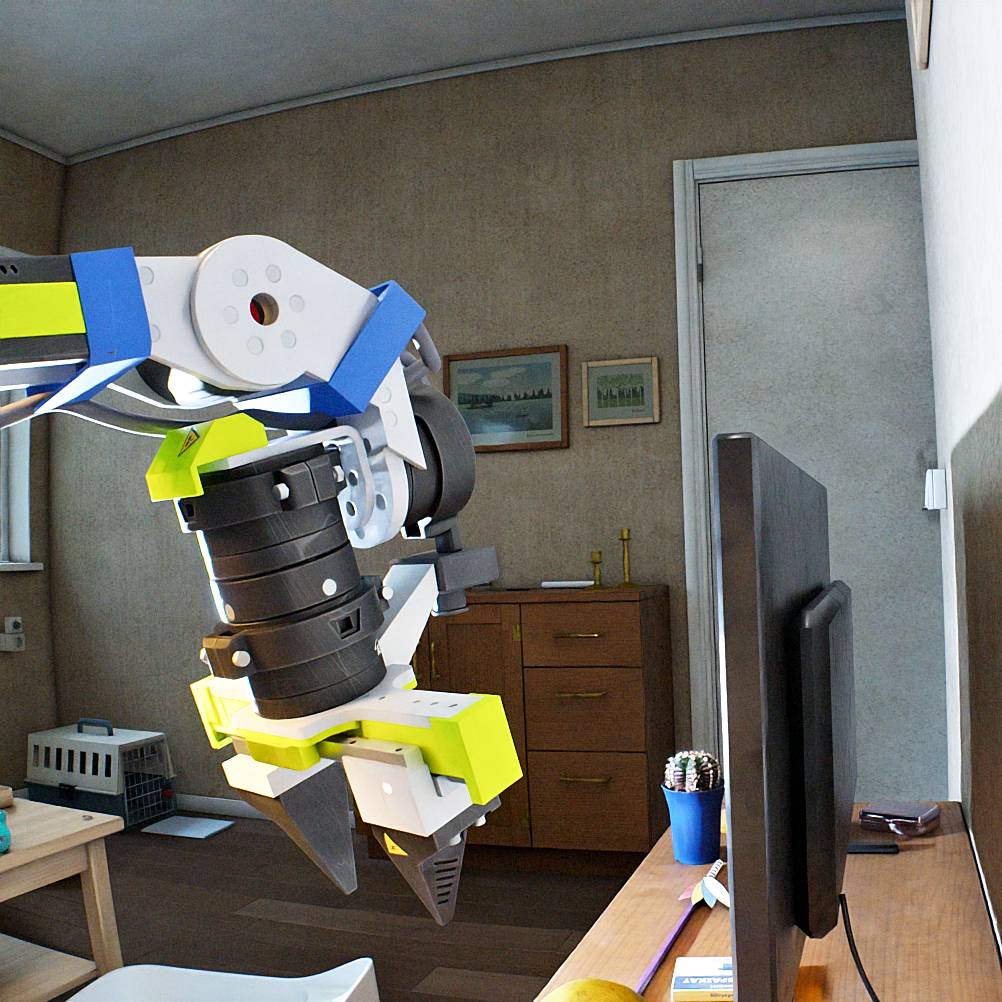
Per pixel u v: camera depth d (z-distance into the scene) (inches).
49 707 127.40
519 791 101.14
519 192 118.73
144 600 126.34
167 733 124.91
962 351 44.62
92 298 10.59
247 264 12.45
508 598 102.02
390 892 95.60
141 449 127.40
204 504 12.67
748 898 23.70
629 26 113.56
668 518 113.67
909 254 110.19
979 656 42.32
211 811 122.91
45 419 130.31
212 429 12.53
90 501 128.84
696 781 46.40
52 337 10.20
